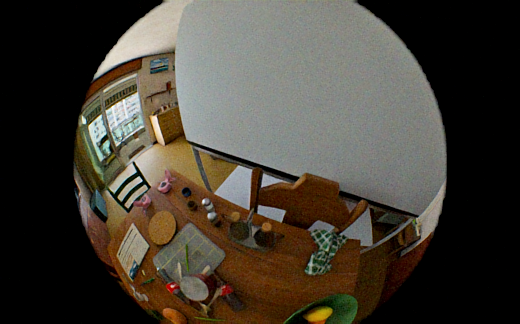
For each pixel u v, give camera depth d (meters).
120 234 0.200
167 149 2.120
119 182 1.156
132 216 0.324
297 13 0.115
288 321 0.080
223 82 0.356
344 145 0.316
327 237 0.367
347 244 0.342
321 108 0.289
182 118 0.566
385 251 0.577
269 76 0.293
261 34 0.205
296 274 0.278
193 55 0.305
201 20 0.171
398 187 0.251
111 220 0.542
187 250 0.310
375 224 0.977
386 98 0.158
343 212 0.332
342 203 0.323
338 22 0.085
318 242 0.374
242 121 0.429
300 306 0.162
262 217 0.472
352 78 0.192
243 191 1.200
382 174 0.282
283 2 0.088
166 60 1.476
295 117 0.341
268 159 0.485
